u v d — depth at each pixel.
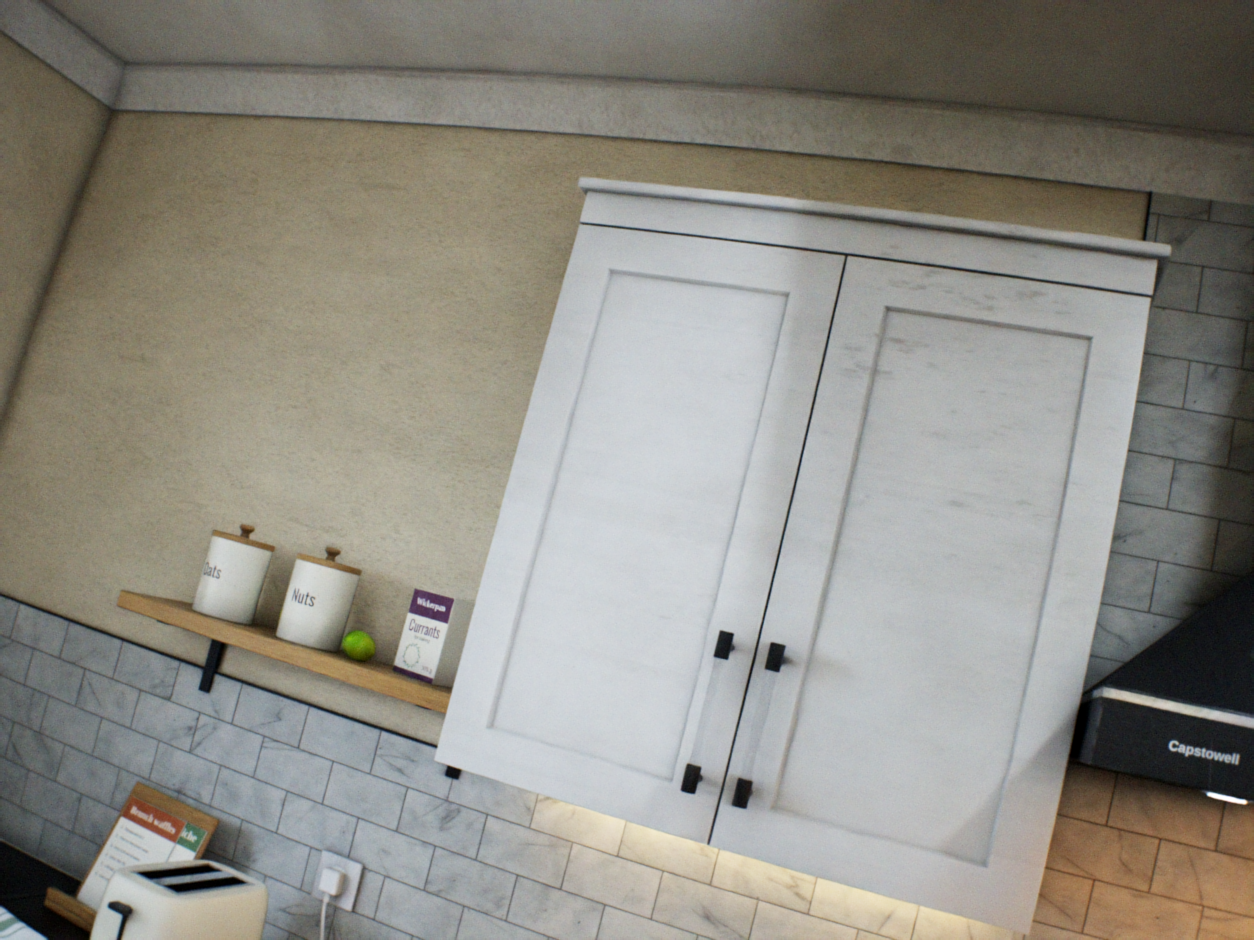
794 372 1.442
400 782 1.847
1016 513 1.323
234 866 1.907
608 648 1.440
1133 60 1.507
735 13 1.670
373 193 2.160
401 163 2.156
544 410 1.539
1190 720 1.073
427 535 1.947
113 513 2.181
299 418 2.089
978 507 1.339
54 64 2.275
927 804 1.277
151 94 2.403
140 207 2.356
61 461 2.258
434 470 1.973
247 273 2.213
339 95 2.214
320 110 2.240
